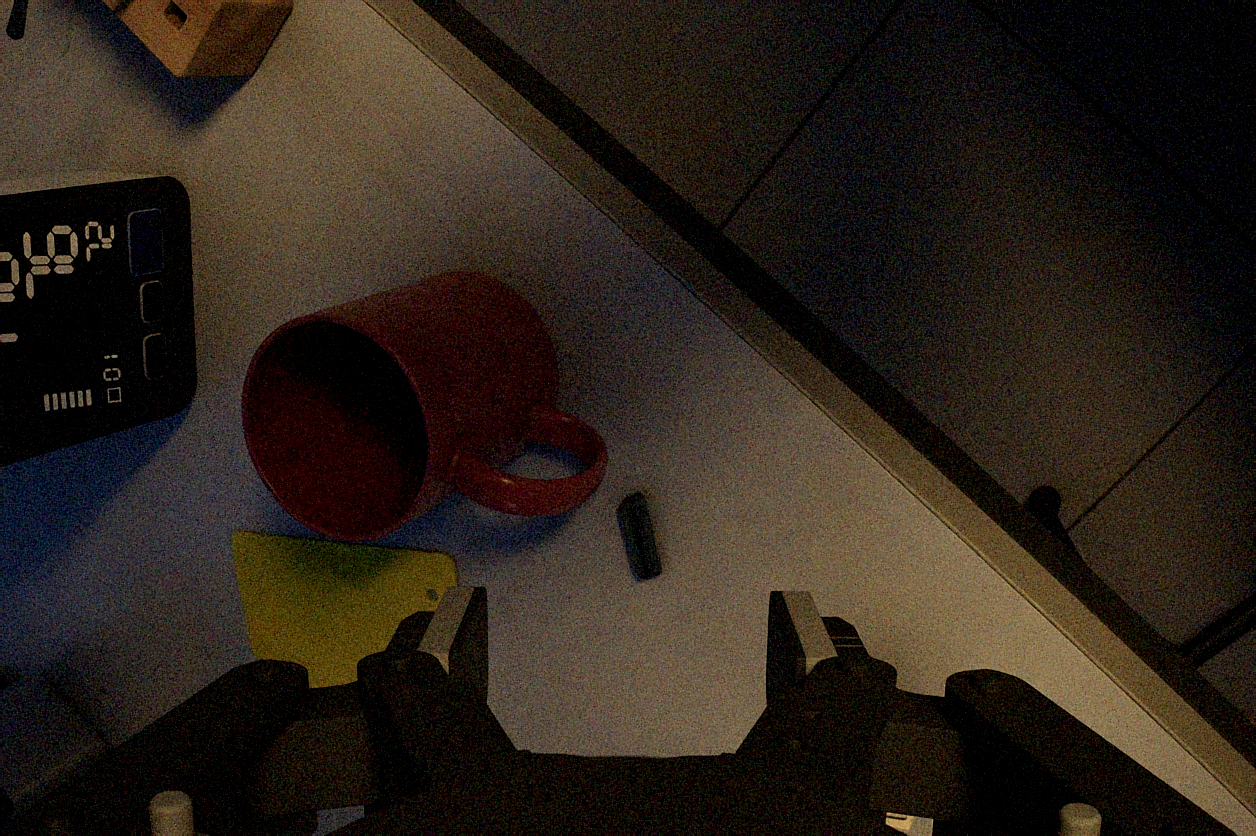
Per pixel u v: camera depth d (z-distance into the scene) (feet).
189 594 1.982
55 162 1.869
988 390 3.883
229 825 0.493
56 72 1.824
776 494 1.539
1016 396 3.853
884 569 1.508
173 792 0.442
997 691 0.554
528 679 1.757
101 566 2.053
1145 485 3.762
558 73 4.172
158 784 0.448
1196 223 3.513
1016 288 3.770
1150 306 3.625
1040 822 0.478
